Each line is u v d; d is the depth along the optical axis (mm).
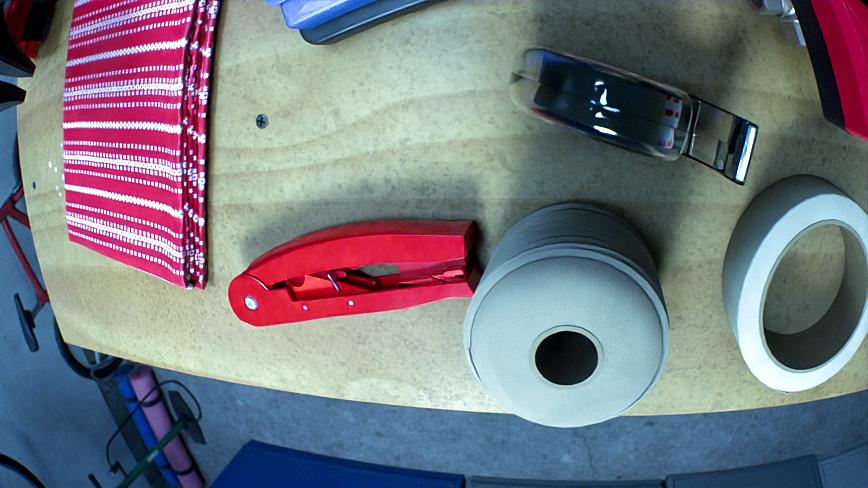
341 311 262
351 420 1521
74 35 252
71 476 1496
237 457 1612
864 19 63
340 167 257
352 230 247
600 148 218
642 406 261
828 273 198
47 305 1520
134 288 343
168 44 239
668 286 232
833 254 193
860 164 168
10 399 1231
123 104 268
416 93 231
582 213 209
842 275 194
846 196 152
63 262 371
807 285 205
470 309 196
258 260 271
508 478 1442
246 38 242
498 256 203
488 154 234
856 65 79
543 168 229
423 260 238
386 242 240
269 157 266
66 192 314
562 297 175
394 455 1533
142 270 309
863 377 205
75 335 409
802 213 164
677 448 1247
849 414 1021
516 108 222
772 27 164
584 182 226
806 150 181
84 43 256
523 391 194
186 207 275
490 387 201
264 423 1658
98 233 313
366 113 242
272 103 253
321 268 255
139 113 268
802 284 206
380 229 242
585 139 218
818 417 1068
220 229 294
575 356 205
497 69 217
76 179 306
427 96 231
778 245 173
